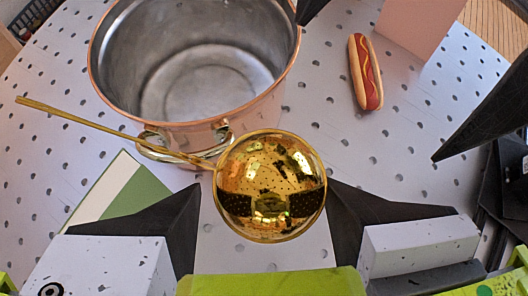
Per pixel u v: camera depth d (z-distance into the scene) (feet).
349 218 0.326
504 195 1.244
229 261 1.388
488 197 1.297
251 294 0.173
